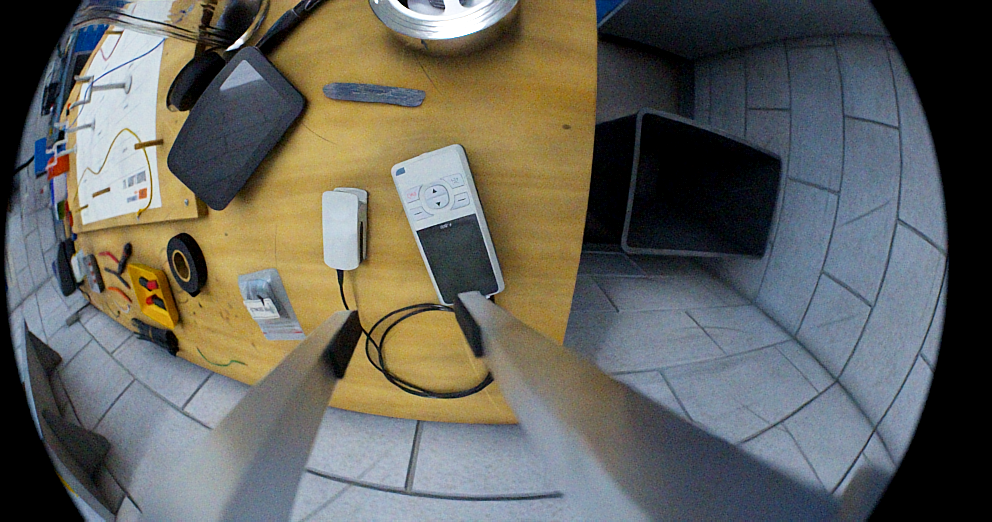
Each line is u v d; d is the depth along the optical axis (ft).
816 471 0.381
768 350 1.362
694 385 1.235
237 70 0.474
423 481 0.855
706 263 2.837
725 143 1.649
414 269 0.830
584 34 0.573
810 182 1.235
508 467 0.929
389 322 0.903
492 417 1.076
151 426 0.620
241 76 0.490
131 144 0.565
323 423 1.041
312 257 0.822
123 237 0.801
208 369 1.143
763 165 1.647
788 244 1.569
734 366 1.304
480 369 0.970
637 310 2.033
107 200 0.650
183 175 0.538
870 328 0.549
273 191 0.741
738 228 2.065
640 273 2.692
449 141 0.696
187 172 0.542
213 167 0.582
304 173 0.723
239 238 0.800
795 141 1.323
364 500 0.742
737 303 2.047
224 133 0.551
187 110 0.519
